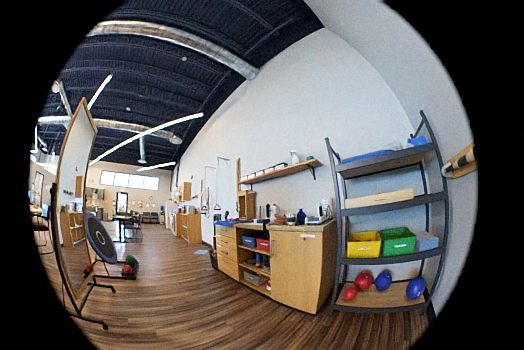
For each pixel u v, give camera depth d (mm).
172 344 326
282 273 930
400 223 656
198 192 4062
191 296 1021
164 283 1152
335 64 1105
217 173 3137
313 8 619
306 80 1482
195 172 4526
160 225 7042
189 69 3013
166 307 727
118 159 6300
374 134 889
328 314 639
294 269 860
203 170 3901
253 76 2418
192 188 4625
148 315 522
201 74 3358
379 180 863
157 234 4192
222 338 509
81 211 499
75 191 414
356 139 1041
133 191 7025
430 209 411
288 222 978
